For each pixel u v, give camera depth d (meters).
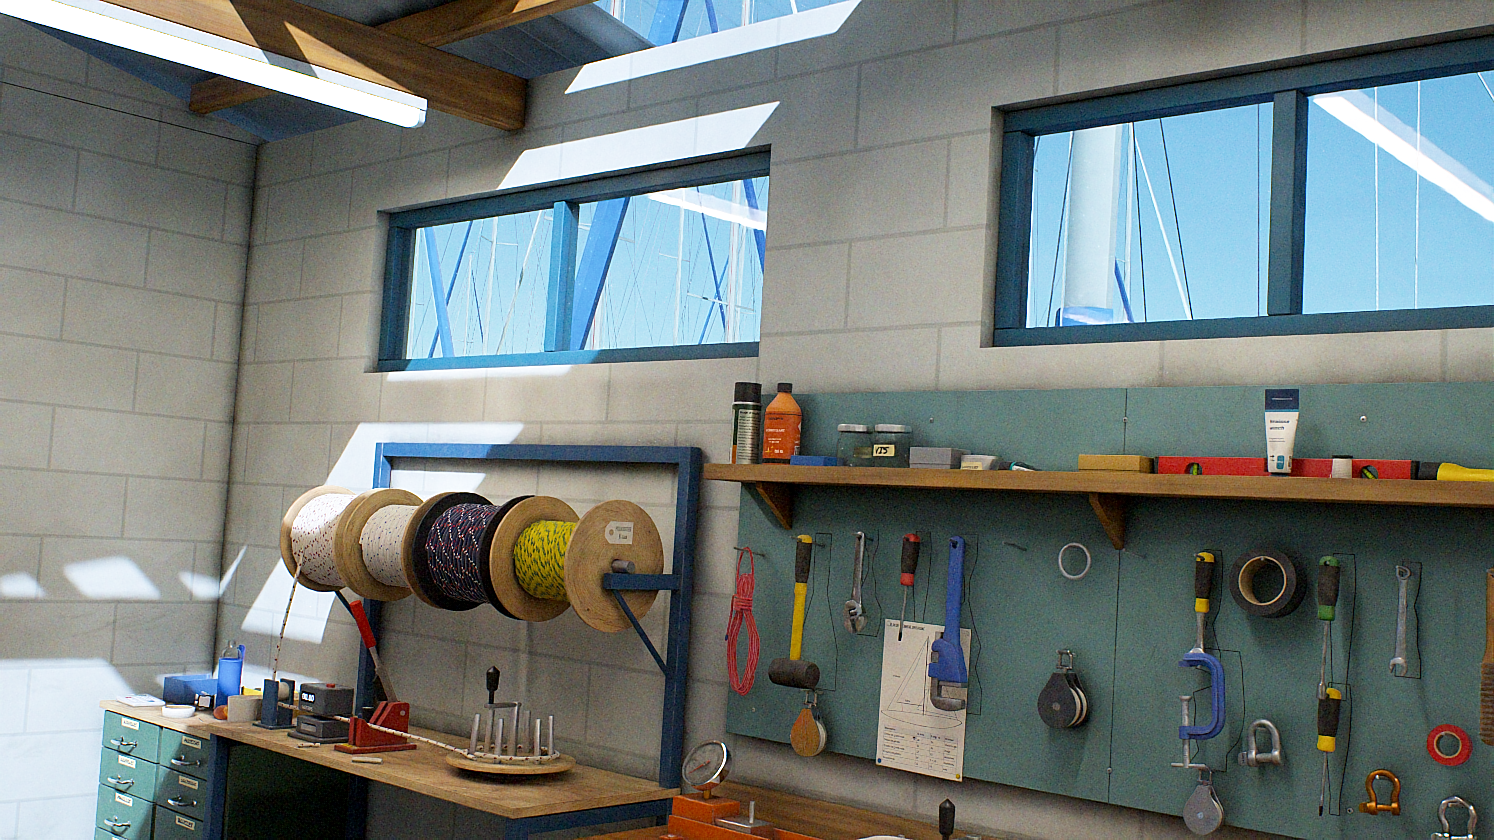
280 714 3.971
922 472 2.871
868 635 3.073
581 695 3.688
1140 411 2.710
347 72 3.641
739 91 3.520
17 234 4.429
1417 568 2.359
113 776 4.418
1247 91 2.713
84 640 4.576
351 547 3.829
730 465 3.210
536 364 3.996
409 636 4.187
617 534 3.343
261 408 4.844
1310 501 2.460
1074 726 2.721
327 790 4.265
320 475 4.571
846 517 3.142
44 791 4.481
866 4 3.283
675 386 3.570
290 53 3.524
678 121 3.650
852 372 3.211
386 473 4.300
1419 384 2.384
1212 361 2.662
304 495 4.070
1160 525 2.663
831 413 3.196
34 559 4.464
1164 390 2.682
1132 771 2.653
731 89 3.538
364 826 4.247
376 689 3.676
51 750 4.498
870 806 3.071
